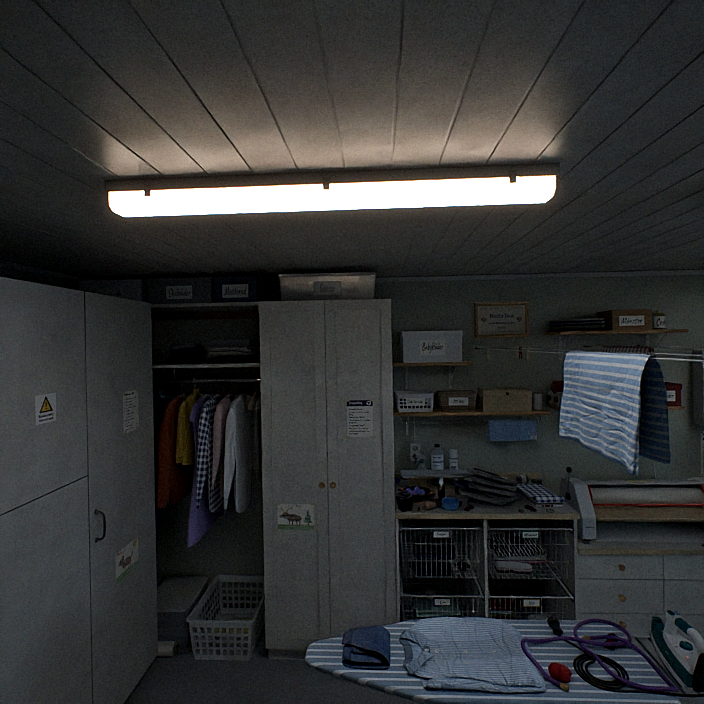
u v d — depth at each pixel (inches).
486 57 29.01
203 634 106.51
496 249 90.02
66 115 35.29
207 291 109.88
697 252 97.04
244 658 106.55
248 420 117.68
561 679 51.12
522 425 115.26
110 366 87.06
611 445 49.71
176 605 113.37
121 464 90.19
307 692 96.67
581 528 103.40
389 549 103.01
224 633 106.21
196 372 128.60
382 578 103.44
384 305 102.80
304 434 104.23
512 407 115.12
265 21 25.43
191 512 106.09
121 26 25.61
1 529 61.39
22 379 65.47
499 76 31.12
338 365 103.74
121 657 89.02
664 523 110.43
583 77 31.41
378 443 103.34
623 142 41.92
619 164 47.22
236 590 128.31
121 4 23.97
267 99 33.76
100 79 30.62
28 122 36.27
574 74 31.04
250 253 89.65
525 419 115.95
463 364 113.61
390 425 102.86
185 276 117.79
